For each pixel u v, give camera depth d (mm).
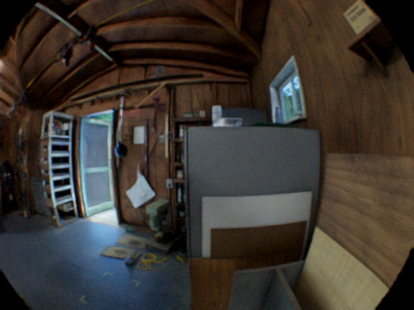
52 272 838
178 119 2286
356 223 200
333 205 300
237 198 736
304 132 710
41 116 2294
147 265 1539
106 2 848
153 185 2547
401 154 166
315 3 341
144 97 2380
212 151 750
